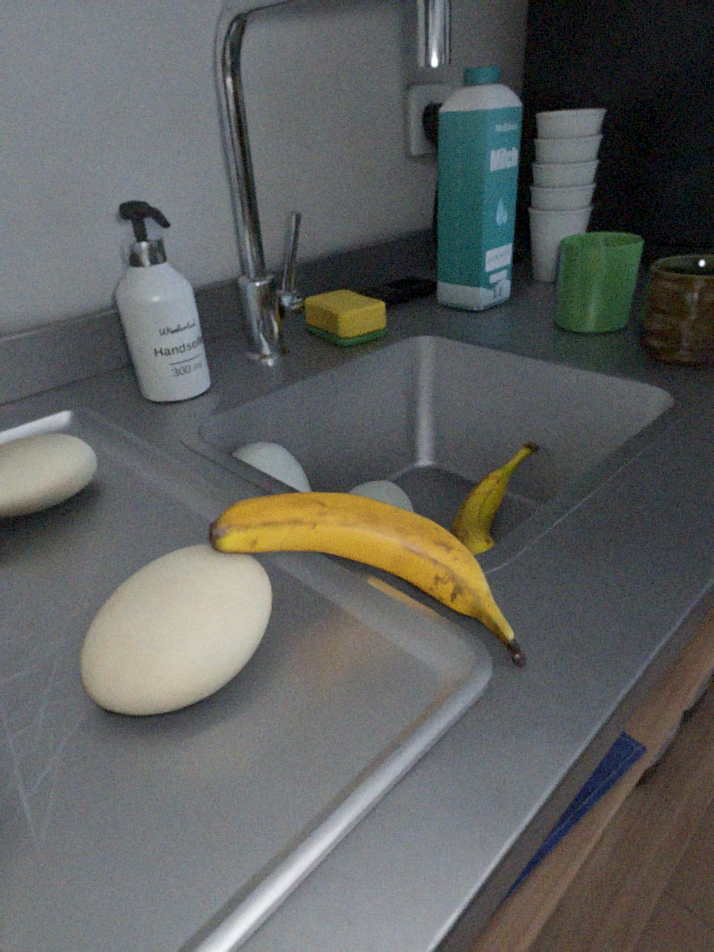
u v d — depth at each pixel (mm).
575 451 630
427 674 289
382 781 229
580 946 895
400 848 226
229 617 273
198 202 695
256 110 710
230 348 713
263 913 196
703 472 429
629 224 909
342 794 240
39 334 609
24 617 339
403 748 240
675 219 865
